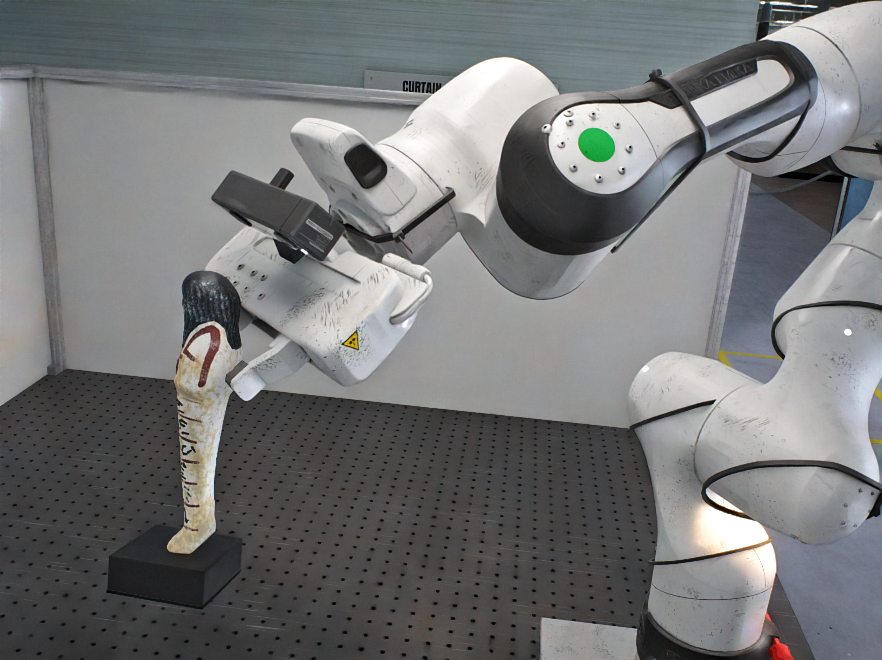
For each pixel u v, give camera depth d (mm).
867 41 639
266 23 2233
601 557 1182
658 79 538
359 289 523
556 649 967
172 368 1655
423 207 572
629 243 1483
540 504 1308
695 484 770
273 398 1615
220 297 537
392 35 2208
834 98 622
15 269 1506
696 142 529
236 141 1497
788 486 658
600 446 1515
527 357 1571
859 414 692
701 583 758
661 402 779
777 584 1153
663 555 792
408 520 1239
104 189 1551
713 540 769
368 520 1231
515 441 1511
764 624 816
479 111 591
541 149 498
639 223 584
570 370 1571
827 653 2236
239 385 531
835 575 2586
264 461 1378
